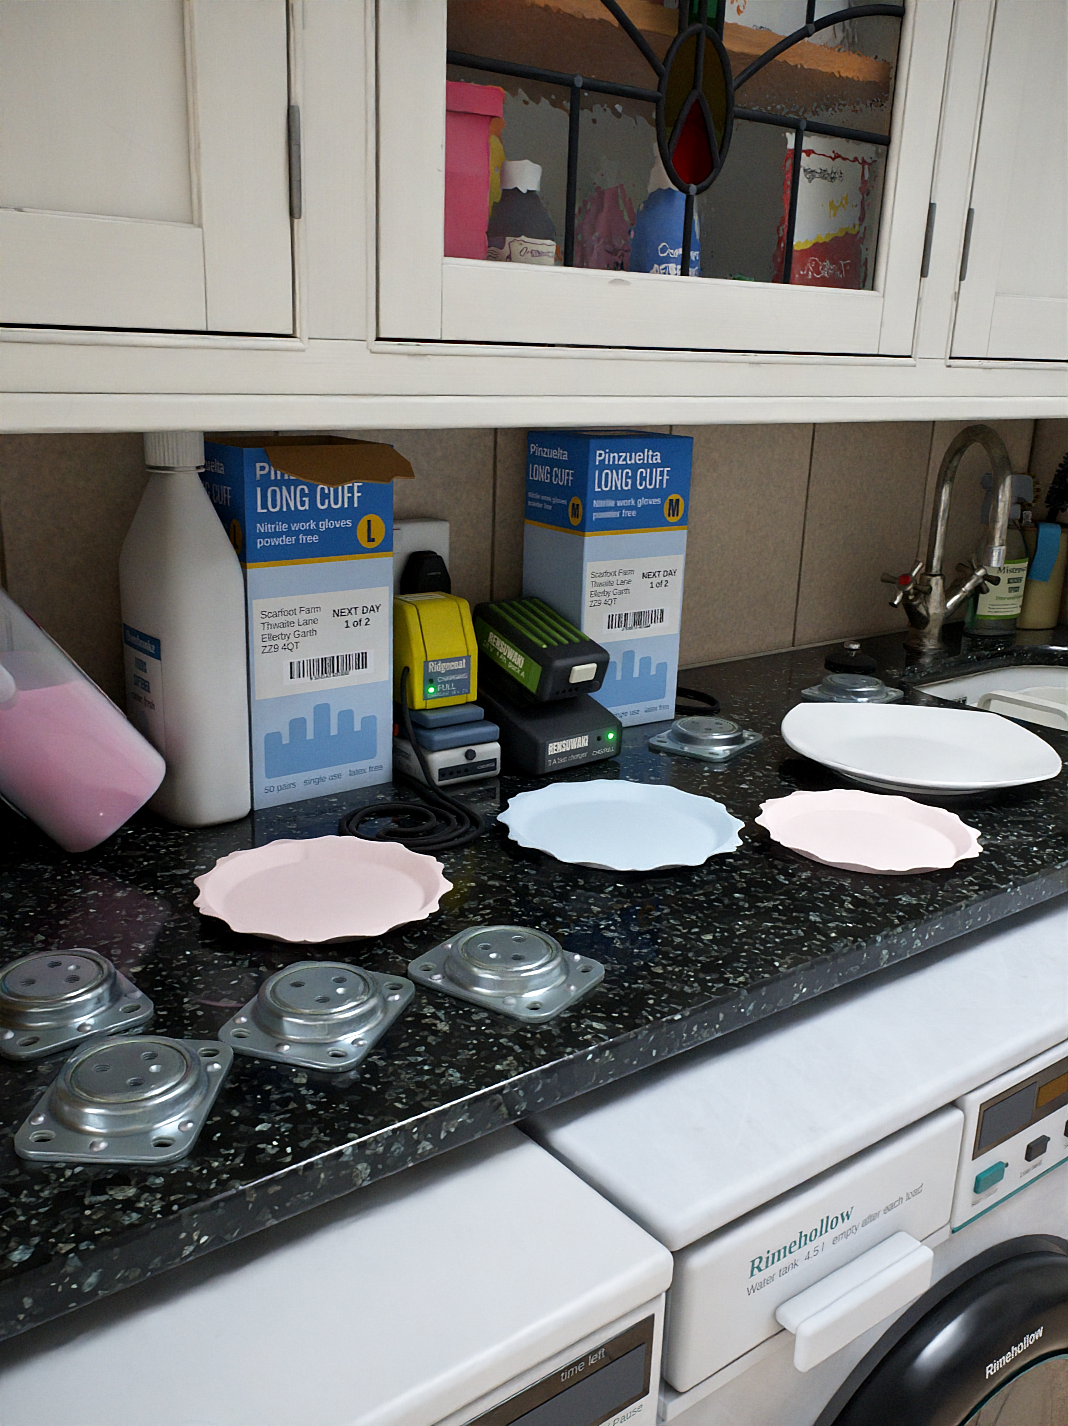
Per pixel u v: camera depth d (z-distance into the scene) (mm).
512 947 792
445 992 771
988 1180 859
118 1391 549
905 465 1745
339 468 992
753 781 1171
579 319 947
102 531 1093
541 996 762
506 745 1177
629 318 976
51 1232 558
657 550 1287
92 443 1070
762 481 1580
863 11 1058
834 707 1329
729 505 1555
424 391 881
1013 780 1115
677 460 1273
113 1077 641
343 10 781
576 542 1241
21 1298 535
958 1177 845
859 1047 834
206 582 959
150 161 743
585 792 1107
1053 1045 881
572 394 960
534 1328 592
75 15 701
